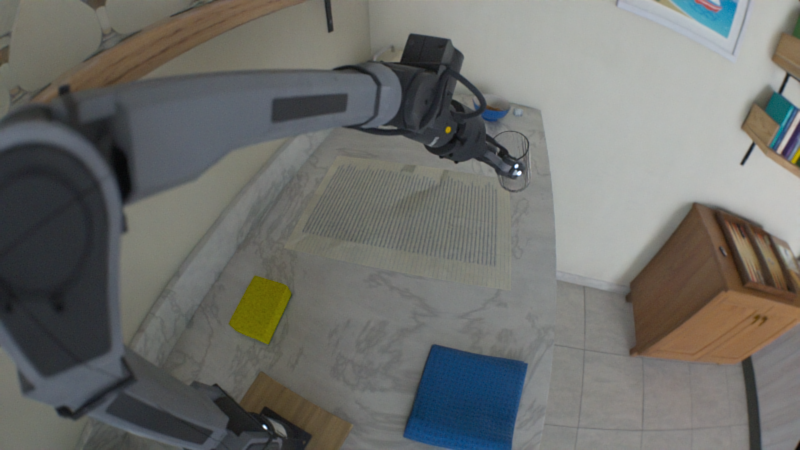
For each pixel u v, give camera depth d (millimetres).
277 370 409
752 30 341
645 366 1091
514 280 502
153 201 371
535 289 487
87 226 61
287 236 589
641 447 818
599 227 1180
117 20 222
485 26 804
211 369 402
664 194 921
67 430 201
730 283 586
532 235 568
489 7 753
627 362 1130
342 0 712
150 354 368
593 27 661
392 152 763
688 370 1000
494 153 383
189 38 165
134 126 78
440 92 258
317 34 664
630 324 1268
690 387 932
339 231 593
